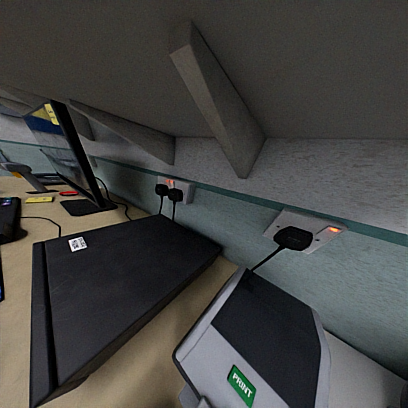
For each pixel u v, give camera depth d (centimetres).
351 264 19.9
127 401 13.3
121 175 61.5
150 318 18.7
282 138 18.4
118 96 12.9
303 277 26.0
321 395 9.9
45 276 17.6
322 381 10.5
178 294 23.7
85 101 15.8
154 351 17.1
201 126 18.5
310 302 27.6
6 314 18.4
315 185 18.4
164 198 46.1
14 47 8.1
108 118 19.5
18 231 34.7
